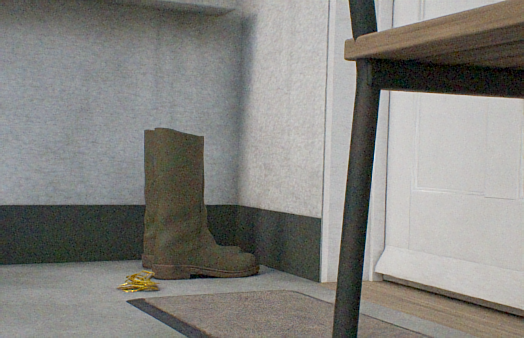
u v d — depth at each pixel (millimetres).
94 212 2256
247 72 2387
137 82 2298
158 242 1961
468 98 1756
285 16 2165
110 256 2280
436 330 1463
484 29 685
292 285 1922
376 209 1994
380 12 1978
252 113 2351
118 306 1604
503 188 1638
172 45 2338
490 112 1675
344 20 1949
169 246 1954
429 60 873
